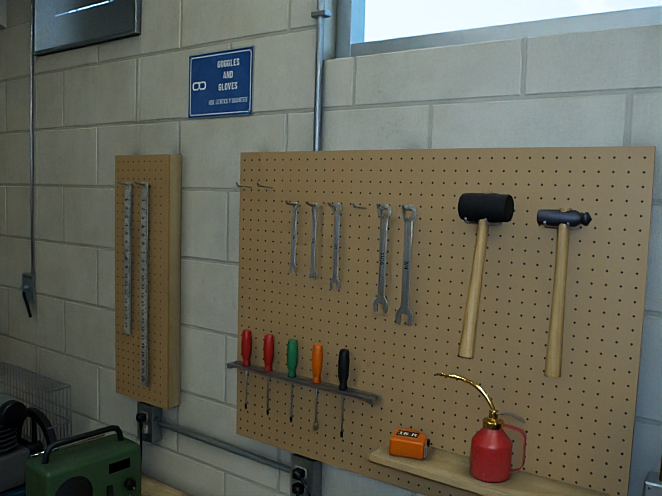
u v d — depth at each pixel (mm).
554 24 1261
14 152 2393
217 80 1739
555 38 1211
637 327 1100
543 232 1188
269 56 1629
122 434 1877
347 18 1547
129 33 1927
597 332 1140
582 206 1144
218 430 1817
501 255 1238
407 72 1401
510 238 1226
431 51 1365
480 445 1186
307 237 1515
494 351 1257
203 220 1804
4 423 1887
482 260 1200
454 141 1346
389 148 1439
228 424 1792
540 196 1187
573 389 1170
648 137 1126
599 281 1133
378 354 1416
